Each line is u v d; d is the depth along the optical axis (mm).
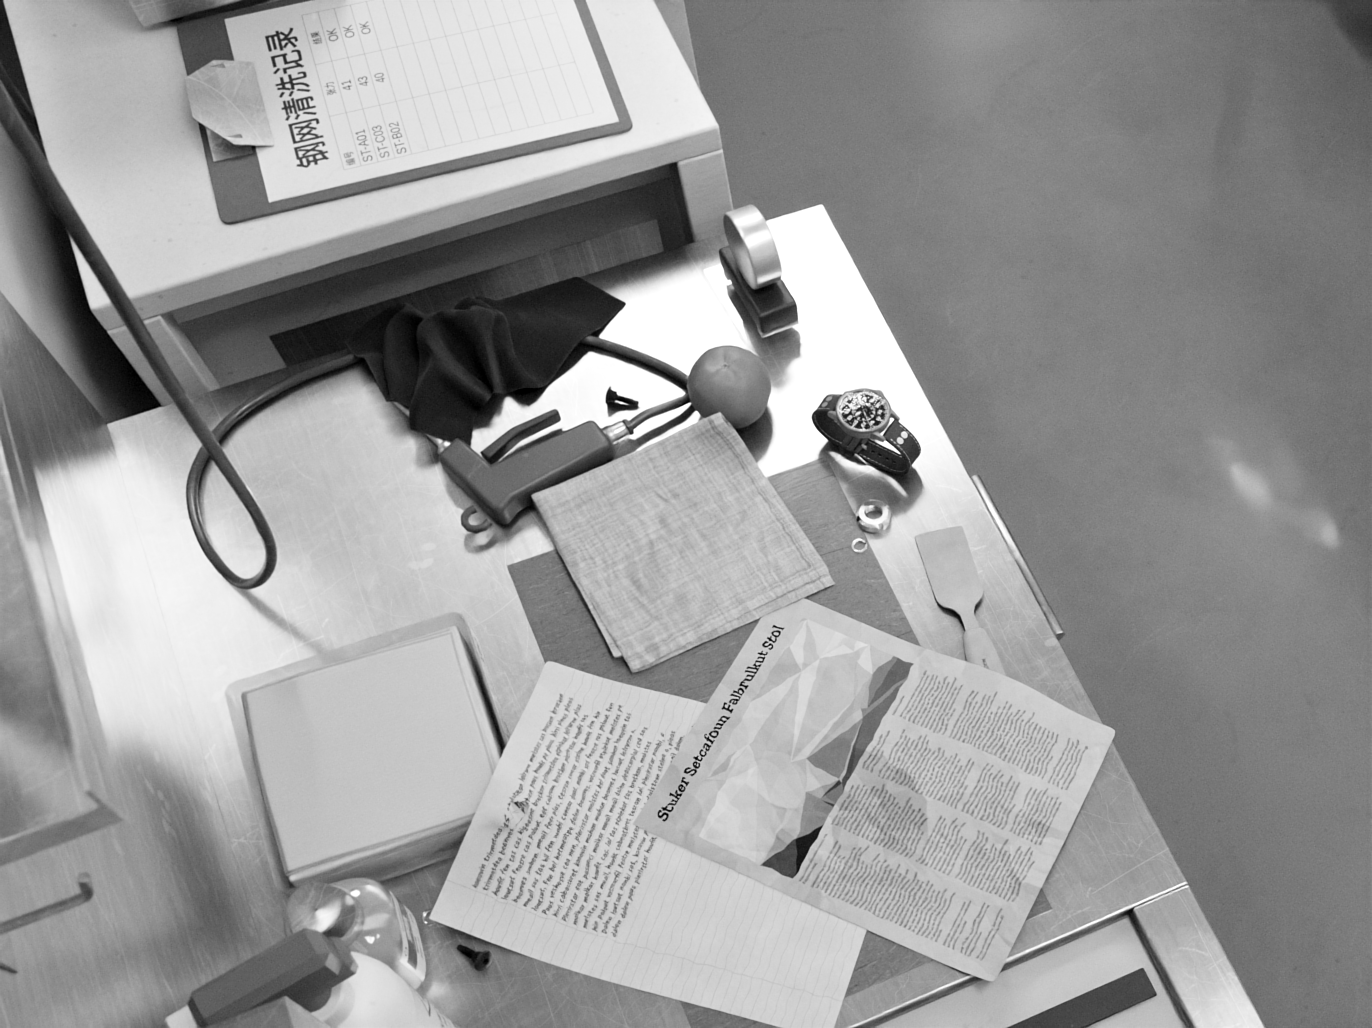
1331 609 2106
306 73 1187
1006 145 2389
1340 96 2488
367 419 1166
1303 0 2570
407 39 1208
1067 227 2333
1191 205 2370
